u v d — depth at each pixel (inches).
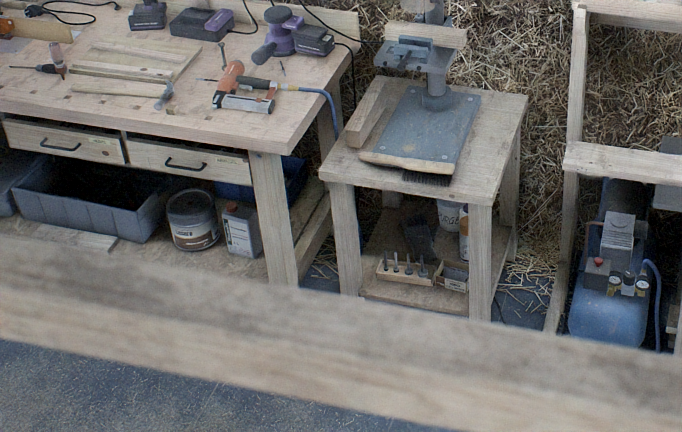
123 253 132.74
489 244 120.88
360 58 135.72
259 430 119.53
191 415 121.28
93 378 125.93
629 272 119.02
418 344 21.17
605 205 127.85
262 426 120.01
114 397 123.46
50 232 134.89
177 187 140.97
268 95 118.82
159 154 119.47
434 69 111.23
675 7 105.19
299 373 21.47
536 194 142.00
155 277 22.79
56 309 22.25
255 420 120.74
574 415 20.13
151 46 128.53
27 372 126.65
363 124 120.21
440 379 20.51
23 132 122.89
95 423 120.18
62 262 23.18
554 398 20.08
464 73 134.63
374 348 21.06
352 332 21.44
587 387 20.24
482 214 116.71
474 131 124.86
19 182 136.42
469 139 123.42
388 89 132.77
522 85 131.78
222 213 129.50
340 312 21.92
